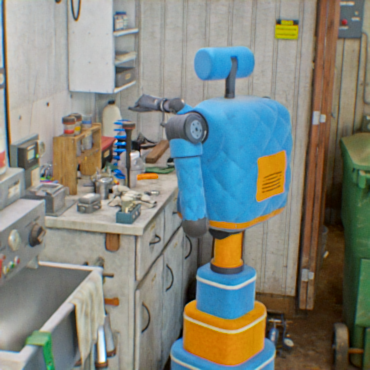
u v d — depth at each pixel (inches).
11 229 89.78
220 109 99.39
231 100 103.05
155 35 156.98
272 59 153.40
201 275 109.99
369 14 215.46
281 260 163.72
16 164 108.98
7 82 114.04
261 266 164.89
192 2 153.76
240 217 100.58
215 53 101.90
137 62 159.17
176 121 97.37
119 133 156.39
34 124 130.64
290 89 154.17
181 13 154.76
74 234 111.82
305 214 151.50
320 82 143.12
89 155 126.45
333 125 225.34
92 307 95.78
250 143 98.54
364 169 129.65
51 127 138.63
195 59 104.05
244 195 99.48
